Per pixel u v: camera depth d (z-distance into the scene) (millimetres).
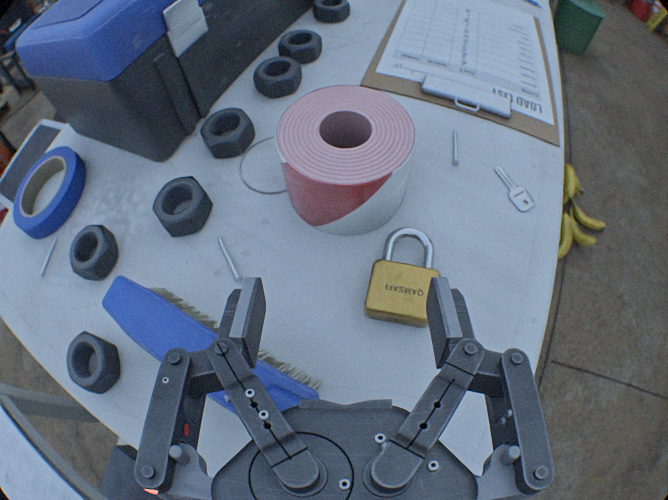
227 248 296
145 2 204
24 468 248
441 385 113
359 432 107
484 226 297
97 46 190
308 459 93
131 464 572
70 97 271
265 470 97
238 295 162
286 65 359
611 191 1176
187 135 350
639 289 1004
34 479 245
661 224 1110
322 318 271
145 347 205
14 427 270
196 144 344
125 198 322
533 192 310
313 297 277
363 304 274
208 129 317
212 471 224
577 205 1150
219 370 125
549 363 935
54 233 311
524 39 416
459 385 118
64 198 301
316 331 267
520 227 296
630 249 1070
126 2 189
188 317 214
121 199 322
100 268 274
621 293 1004
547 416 869
